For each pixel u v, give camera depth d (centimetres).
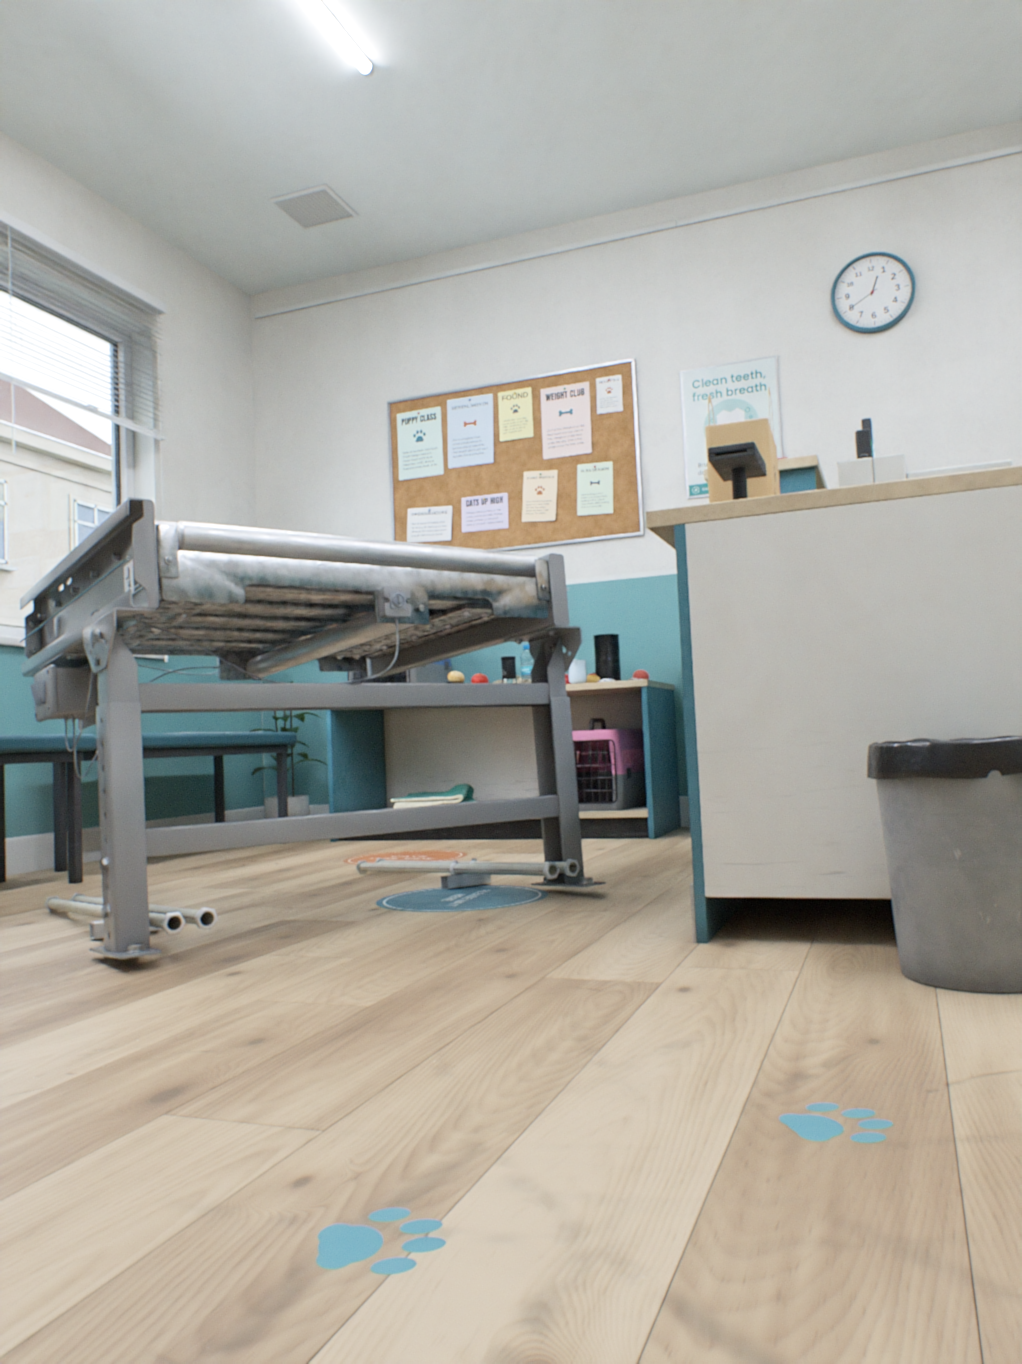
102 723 184.4
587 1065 113.6
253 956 183.1
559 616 238.8
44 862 349.6
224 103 342.8
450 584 222.6
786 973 152.5
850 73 341.5
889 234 386.5
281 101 343.1
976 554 164.3
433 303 452.6
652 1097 102.6
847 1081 104.7
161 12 299.7
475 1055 119.0
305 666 468.1
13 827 339.2
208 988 159.4
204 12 300.5
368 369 462.8
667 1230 74.8
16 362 344.8
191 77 329.0
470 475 441.7
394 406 456.0
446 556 224.9
